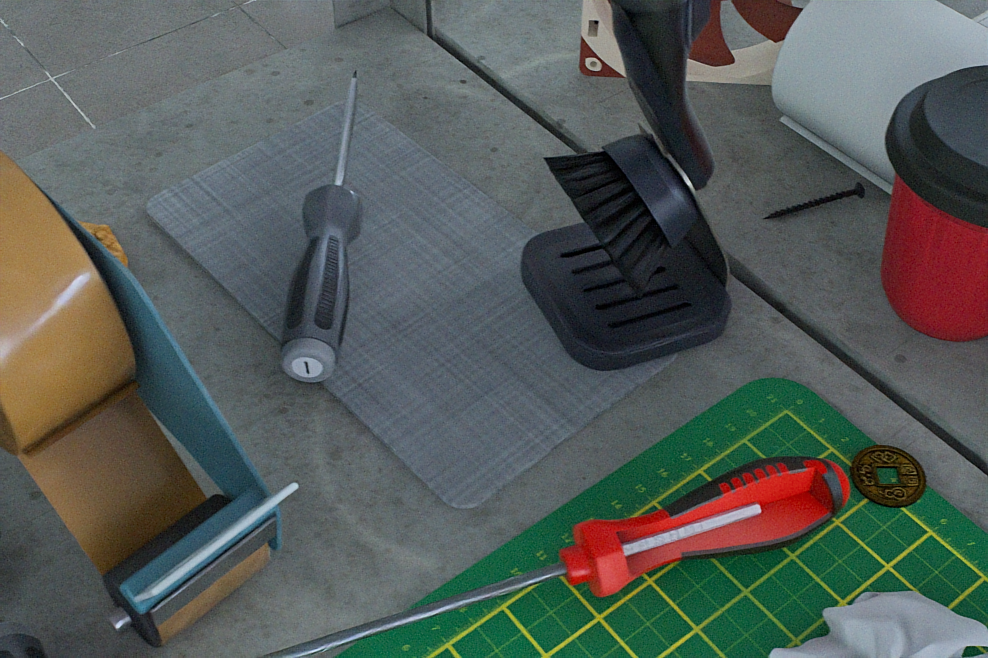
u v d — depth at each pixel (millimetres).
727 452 490
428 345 530
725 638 434
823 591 446
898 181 496
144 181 610
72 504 436
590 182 476
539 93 658
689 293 533
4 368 380
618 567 428
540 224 587
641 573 437
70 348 394
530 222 588
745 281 572
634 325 517
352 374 519
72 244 389
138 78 2381
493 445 493
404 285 556
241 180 606
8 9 2550
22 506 477
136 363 444
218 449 427
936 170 465
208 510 437
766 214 591
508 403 508
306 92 660
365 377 518
